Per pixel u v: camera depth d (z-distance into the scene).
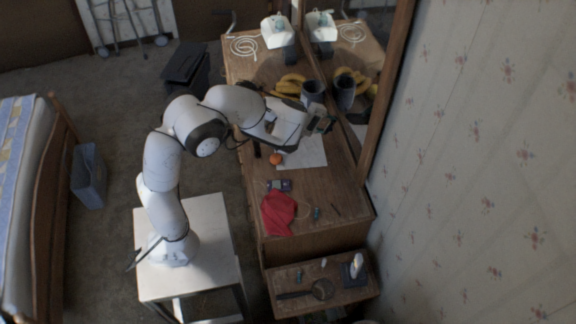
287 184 1.578
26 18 2.871
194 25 3.242
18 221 1.655
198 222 1.560
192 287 1.396
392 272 1.446
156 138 1.018
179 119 1.018
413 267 1.242
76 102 2.994
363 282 1.519
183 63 2.594
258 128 1.173
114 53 3.367
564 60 0.509
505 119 0.690
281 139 1.301
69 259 2.183
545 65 0.555
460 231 0.921
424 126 1.031
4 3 2.684
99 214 2.383
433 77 0.936
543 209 0.612
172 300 2.069
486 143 0.766
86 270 2.148
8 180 1.763
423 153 1.063
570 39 0.487
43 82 3.159
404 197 1.240
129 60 3.298
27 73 3.247
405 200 1.236
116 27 3.221
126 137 2.769
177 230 1.167
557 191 0.572
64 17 2.996
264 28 2.096
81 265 2.165
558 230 0.576
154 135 1.024
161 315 1.560
